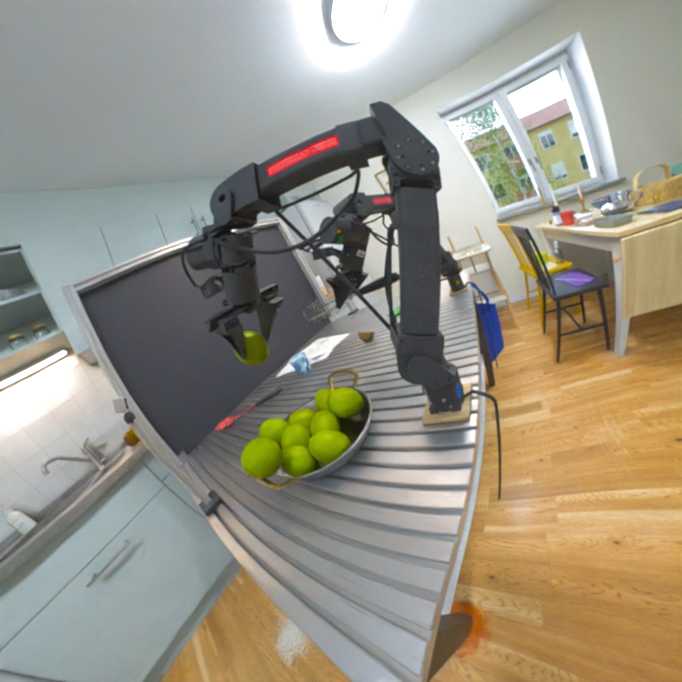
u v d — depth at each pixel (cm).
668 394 35.2
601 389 60.9
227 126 88.8
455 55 74.6
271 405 73.4
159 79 38.7
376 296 246.9
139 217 84.4
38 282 42.2
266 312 37.8
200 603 47.9
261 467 26.5
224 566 62.6
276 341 117.8
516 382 109.6
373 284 50.7
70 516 27.7
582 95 62.9
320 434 33.3
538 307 154.9
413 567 13.6
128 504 45.3
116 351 51.8
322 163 20.9
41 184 37.3
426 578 12.0
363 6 37.6
